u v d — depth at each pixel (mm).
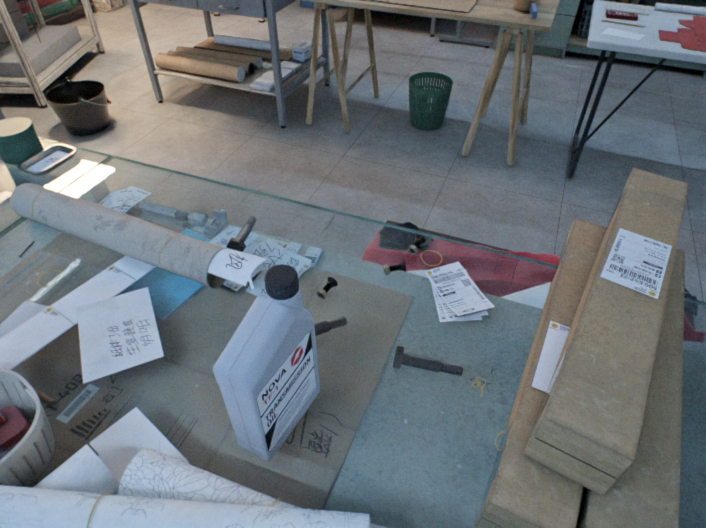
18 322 876
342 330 941
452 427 799
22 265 984
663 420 642
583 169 2744
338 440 729
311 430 791
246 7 2637
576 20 4220
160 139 2963
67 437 776
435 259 1367
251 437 660
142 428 729
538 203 2510
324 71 3452
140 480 607
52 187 1286
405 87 3513
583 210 2469
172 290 1004
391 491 724
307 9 4813
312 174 2693
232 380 570
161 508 526
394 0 2425
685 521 694
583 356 599
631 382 573
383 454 765
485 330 945
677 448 614
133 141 2944
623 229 777
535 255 1384
